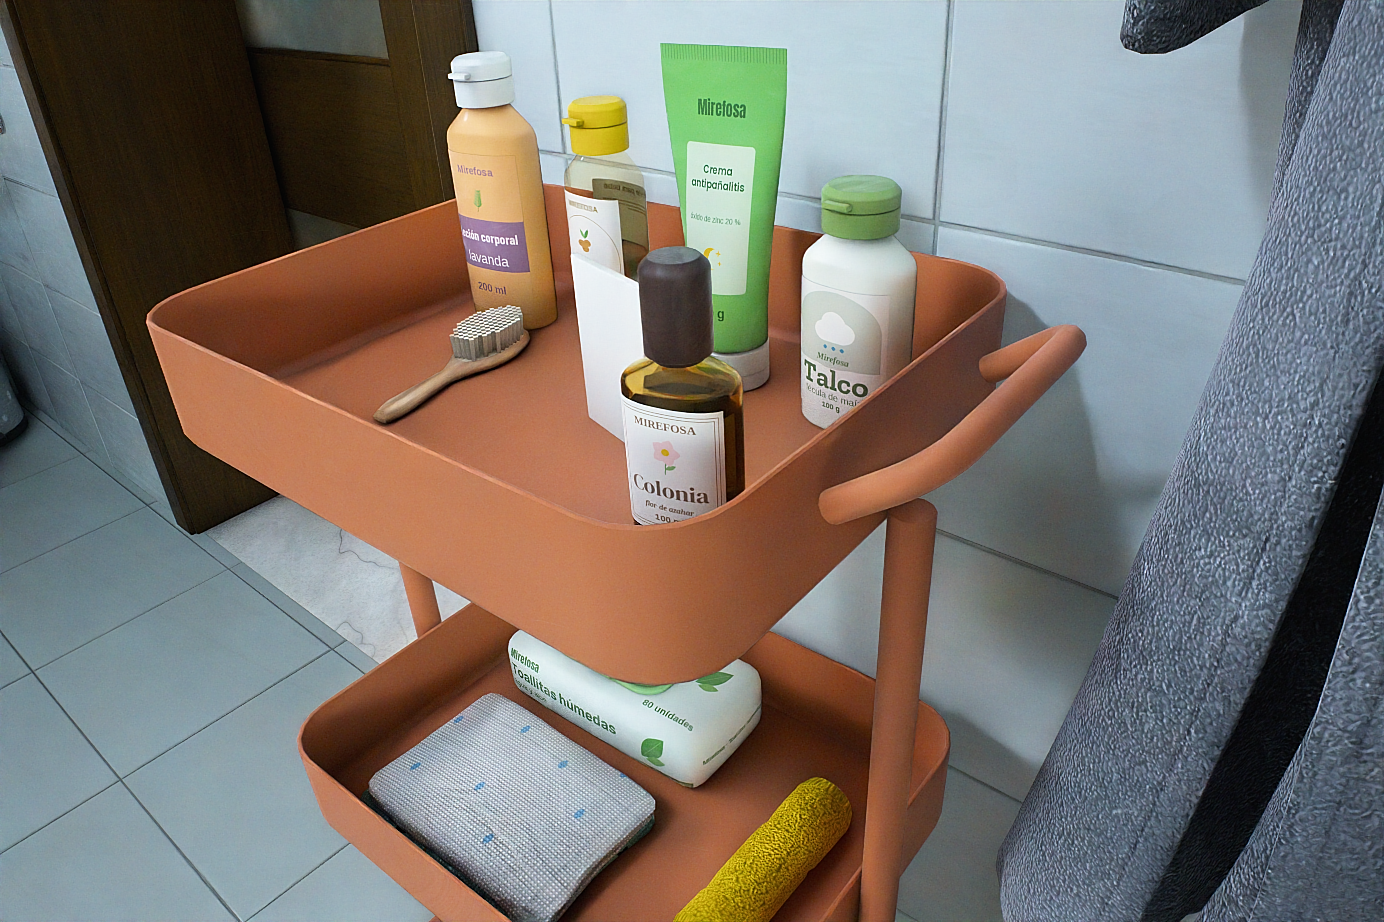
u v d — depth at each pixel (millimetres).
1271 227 326
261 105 1653
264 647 1505
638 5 623
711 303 386
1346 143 288
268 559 1705
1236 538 350
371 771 758
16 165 1618
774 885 622
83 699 1418
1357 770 323
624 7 631
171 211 1573
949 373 460
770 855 634
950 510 631
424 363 622
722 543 344
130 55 1453
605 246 583
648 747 721
